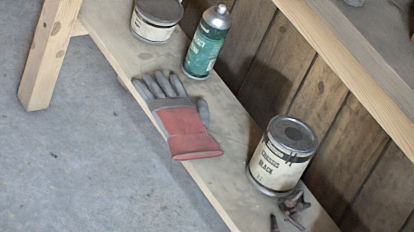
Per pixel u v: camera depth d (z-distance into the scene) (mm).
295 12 1804
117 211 2467
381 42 1640
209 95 2391
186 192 2587
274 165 2171
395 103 1604
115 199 2493
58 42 2483
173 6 2452
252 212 2167
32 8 2903
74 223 2397
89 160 2557
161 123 2243
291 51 2570
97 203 2465
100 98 2729
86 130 2628
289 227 2170
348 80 1731
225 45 2761
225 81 2785
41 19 2470
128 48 2417
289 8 1814
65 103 2673
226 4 2735
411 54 1644
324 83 2497
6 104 2600
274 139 2147
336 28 1677
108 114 2696
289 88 2597
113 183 2528
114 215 2455
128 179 2554
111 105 2724
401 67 1609
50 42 2467
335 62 1748
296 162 2161
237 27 2712
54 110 2641
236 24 2713
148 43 2450
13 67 2705
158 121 2249
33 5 2913
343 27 1664
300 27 1800
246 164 2265
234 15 2714
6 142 2508
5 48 2747
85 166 2538
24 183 2434
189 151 2209
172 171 2623
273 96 2648
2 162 2457
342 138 2479
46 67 2523
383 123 1684
